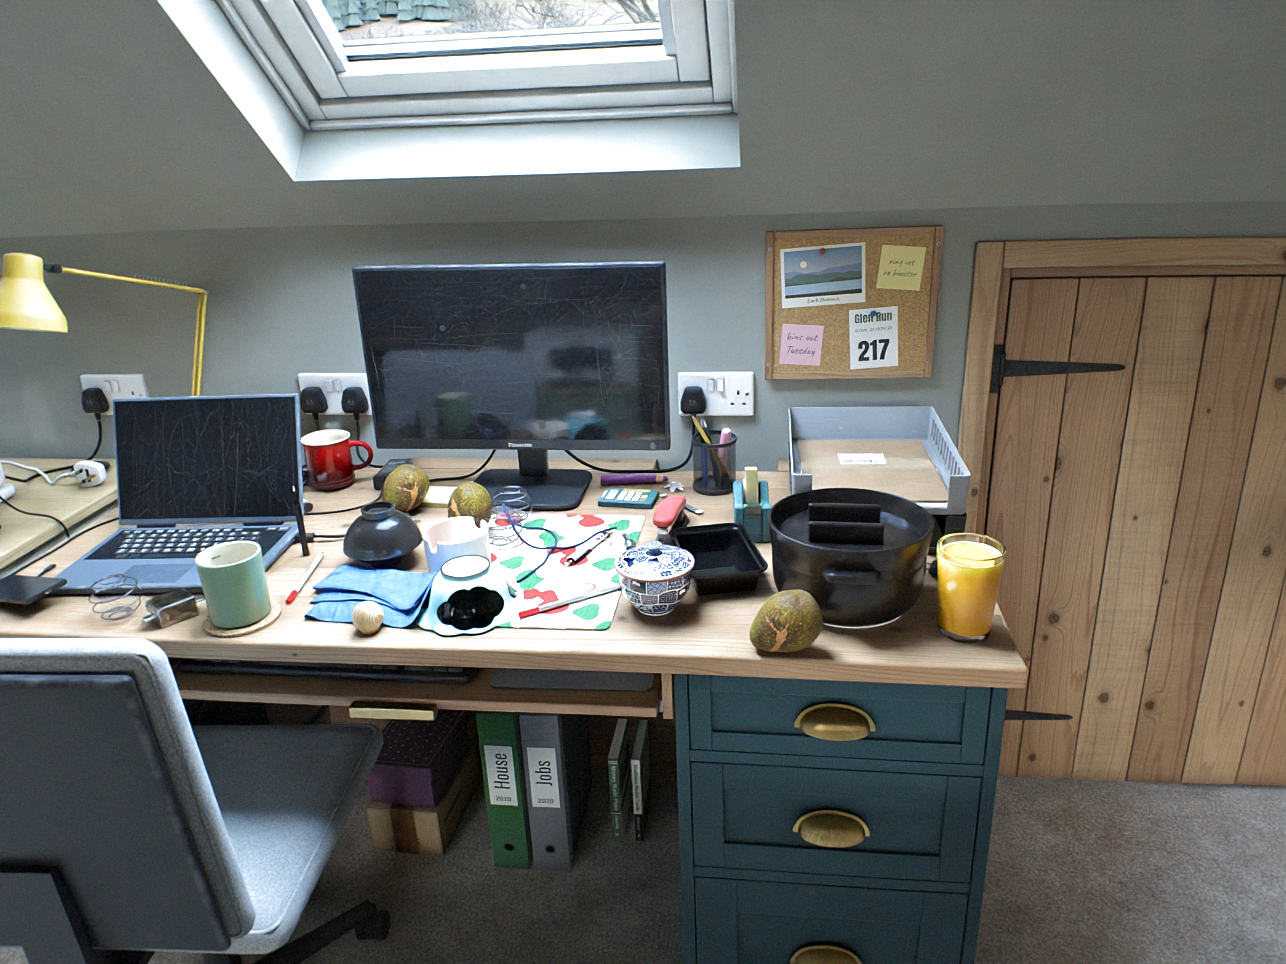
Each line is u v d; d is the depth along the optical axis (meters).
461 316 1.567
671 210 1.633
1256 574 1.759
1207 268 1.573
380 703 1.255
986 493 1.765
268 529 1.522
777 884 1.309
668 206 1.623
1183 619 1.811
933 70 1.298
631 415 1.586
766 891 1.316
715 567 1.364
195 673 1.337
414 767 1.789
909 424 1.657
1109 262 1.578
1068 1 1.172
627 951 1.623
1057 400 1.686
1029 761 1.970
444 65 1.525
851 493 1.315
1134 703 1.890
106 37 1.305
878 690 1.175
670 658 1.149
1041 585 1.822
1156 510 1.738
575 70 1.508
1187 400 1.658
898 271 1.631
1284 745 1.884
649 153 1.544
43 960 1.051
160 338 1.863
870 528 1.183
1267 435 1.662
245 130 1.490
